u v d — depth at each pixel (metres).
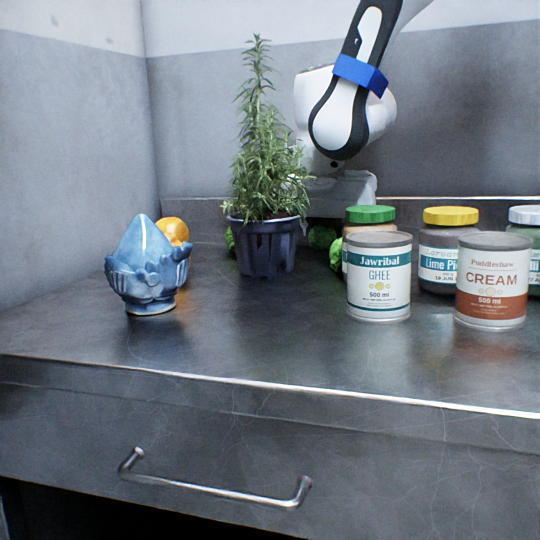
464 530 0.516
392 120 0.905
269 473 0.572
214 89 1.127
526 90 0.946
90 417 0.633
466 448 0.493
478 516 0.507
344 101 0.800
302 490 0.540
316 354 0.588
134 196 1.140
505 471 0.486
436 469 0.508
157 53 1.147
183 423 0.590
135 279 0.702
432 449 0.504
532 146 0.967
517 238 0.644
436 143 1.017
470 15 0.944
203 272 0.951
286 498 0.573
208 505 0.611
